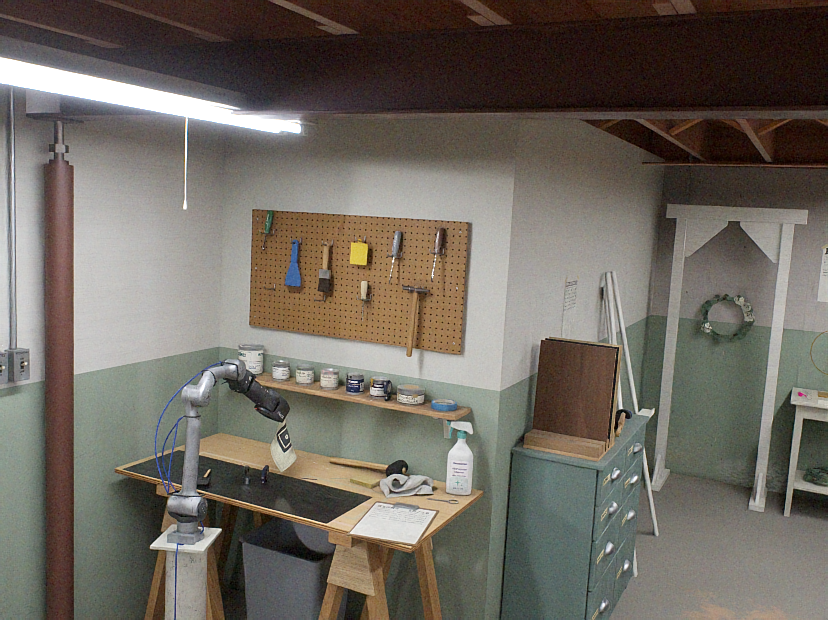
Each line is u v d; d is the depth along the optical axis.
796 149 5.260
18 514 2.701
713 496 5.214
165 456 3.168
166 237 3.184
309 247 3.249
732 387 5.429
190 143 3.249
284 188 3.308
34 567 2.781
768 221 4.967
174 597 2.477
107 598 3.101
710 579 3.991
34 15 2.080
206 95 2.099
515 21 1.835
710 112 1.656
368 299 3.118
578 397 3.144
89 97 1.880
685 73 1.711
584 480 3.004
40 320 2.700
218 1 2.110
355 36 2.001
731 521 4.790
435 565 3.136
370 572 2.613
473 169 2.918
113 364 3.006
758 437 5.382
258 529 3.096
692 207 5.165
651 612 3.622
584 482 3.005
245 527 3.564
